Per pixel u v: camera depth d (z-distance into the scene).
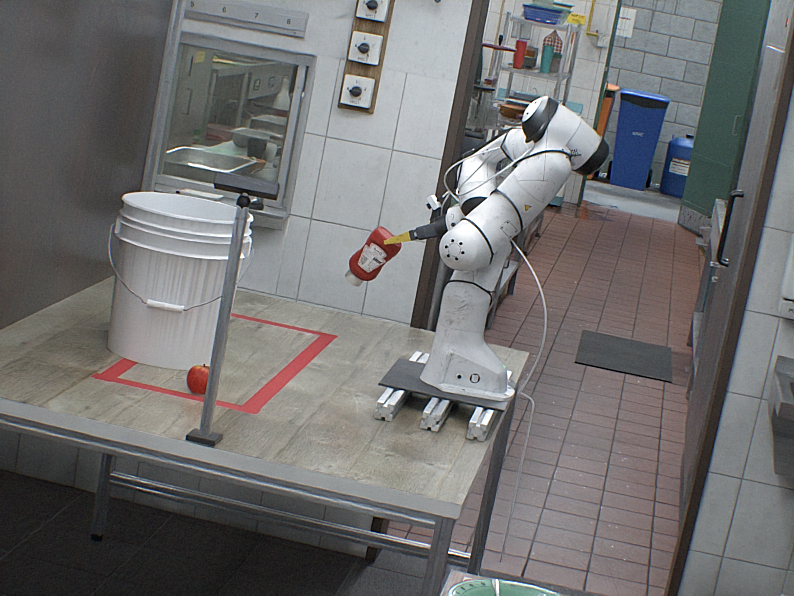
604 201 15.931
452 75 5.119
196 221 3.870
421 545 4.945
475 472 3.583
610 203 15.866
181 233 3.872
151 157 4.898
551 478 6.661
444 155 5.147
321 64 5.175
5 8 3.596
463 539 5.748
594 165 3.987
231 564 5.119
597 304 10.579
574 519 6.189
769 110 5.657
